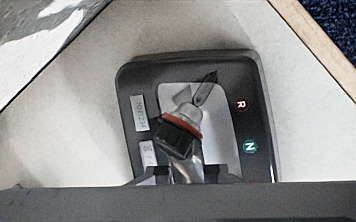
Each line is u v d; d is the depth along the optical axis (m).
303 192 0.219
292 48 0.319
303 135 0.329
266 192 0.221
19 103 0.373
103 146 0.365
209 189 0.227
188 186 0.231
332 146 0.326
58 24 0.305
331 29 1.007
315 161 0.331
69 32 0.338
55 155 0.376
